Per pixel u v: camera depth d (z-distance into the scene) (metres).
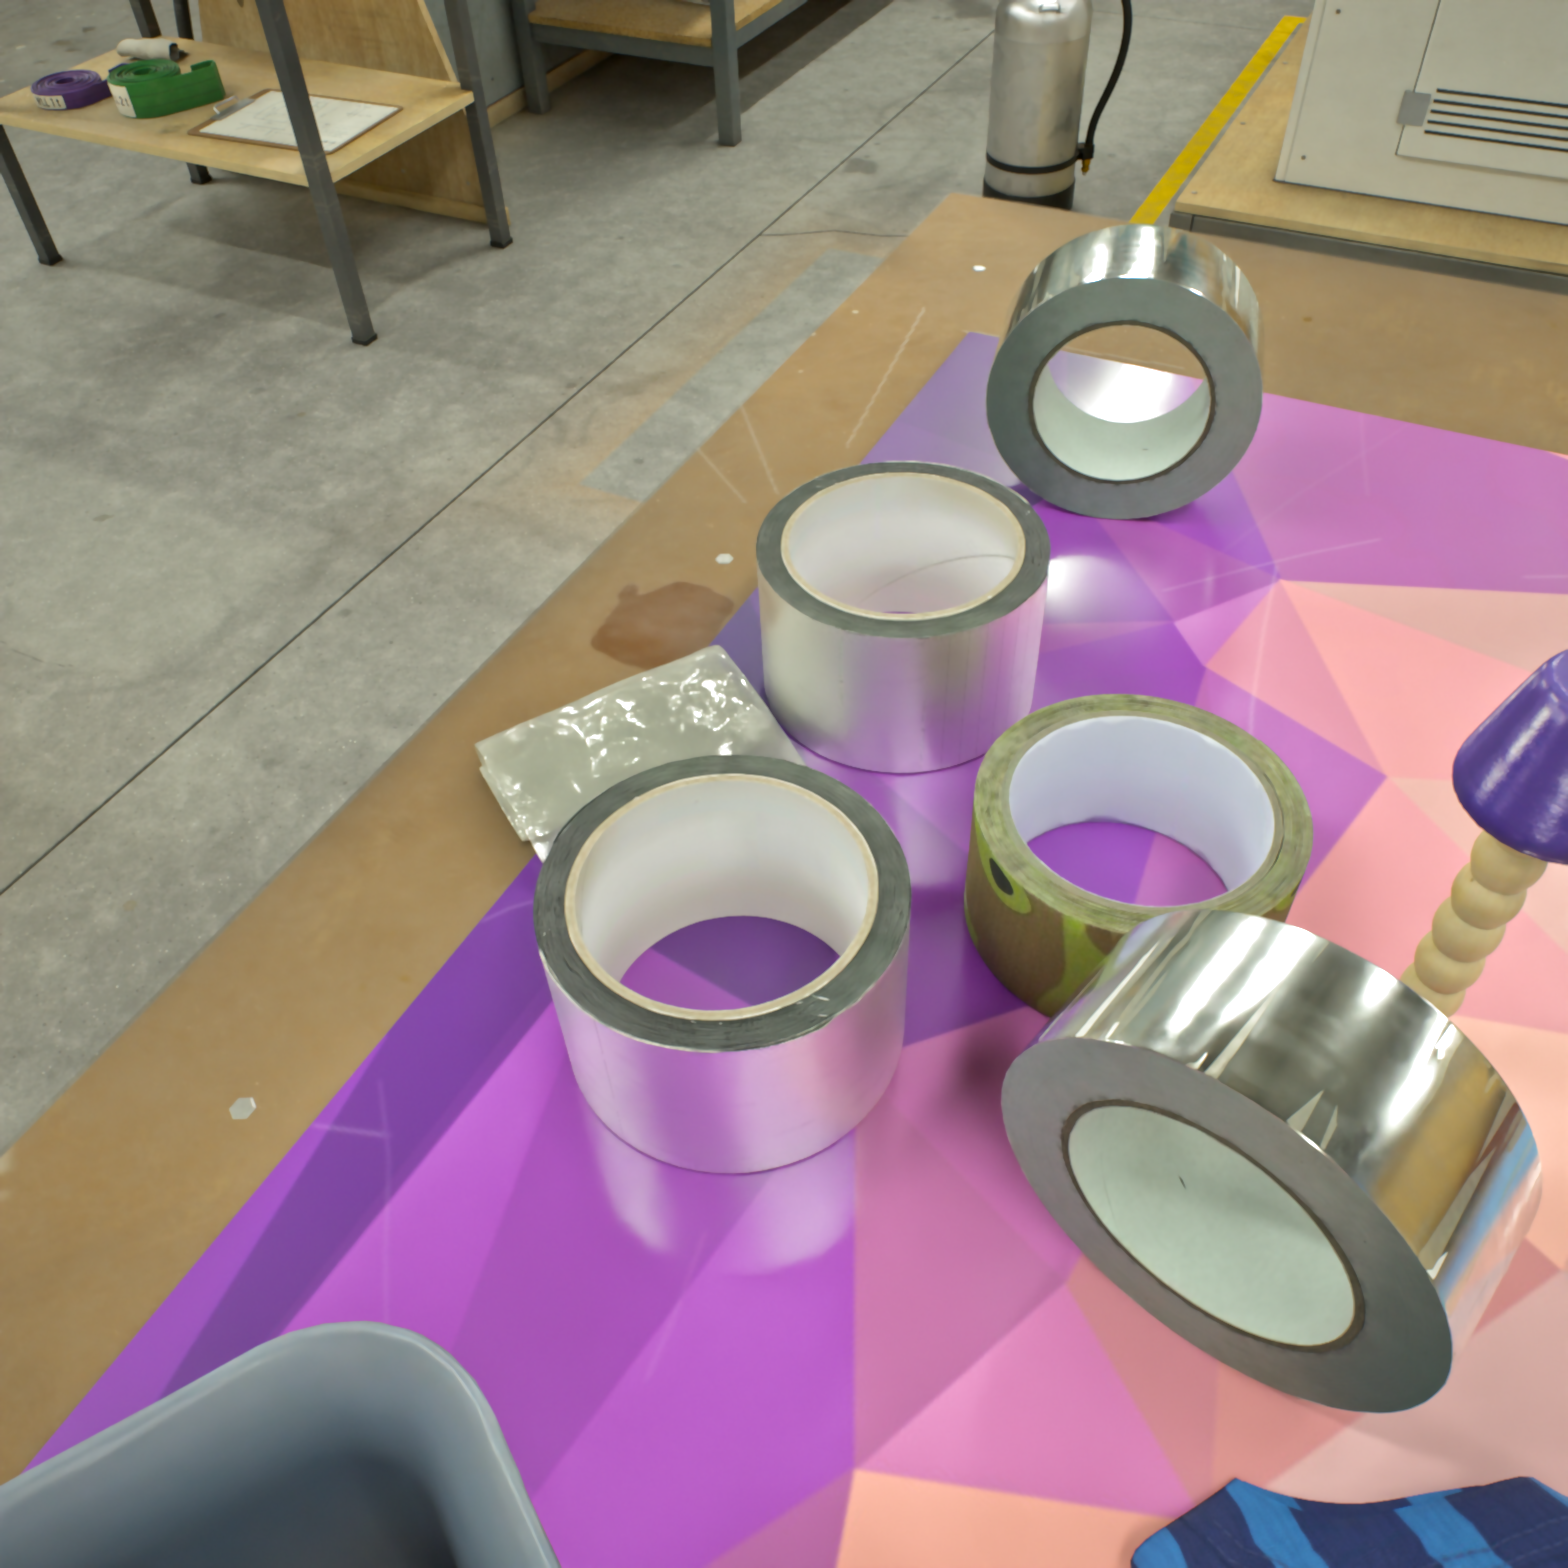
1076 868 0.488
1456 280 0.789
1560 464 0.652
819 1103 0.393
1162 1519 0.340
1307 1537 0.333
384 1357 0.240
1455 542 0.613
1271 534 0.623
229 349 2.451
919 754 0.517
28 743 1.736
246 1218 0.407
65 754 1.719
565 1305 0.384
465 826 0.519
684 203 2.812
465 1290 0.388
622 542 0.642
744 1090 0.375
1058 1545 0.336
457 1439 0.231
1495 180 2.204
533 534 2.011
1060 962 0.422
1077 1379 0.364
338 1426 0.243
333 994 0.466
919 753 0.517
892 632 0.477
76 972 1.475
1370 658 0.561
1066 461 0.622
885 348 0.763
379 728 1.729
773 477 0.677
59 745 1.731
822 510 0.541
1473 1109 0.297
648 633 0.595
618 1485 0.350
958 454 0.680
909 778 0.523
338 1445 0.245
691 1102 0.380
